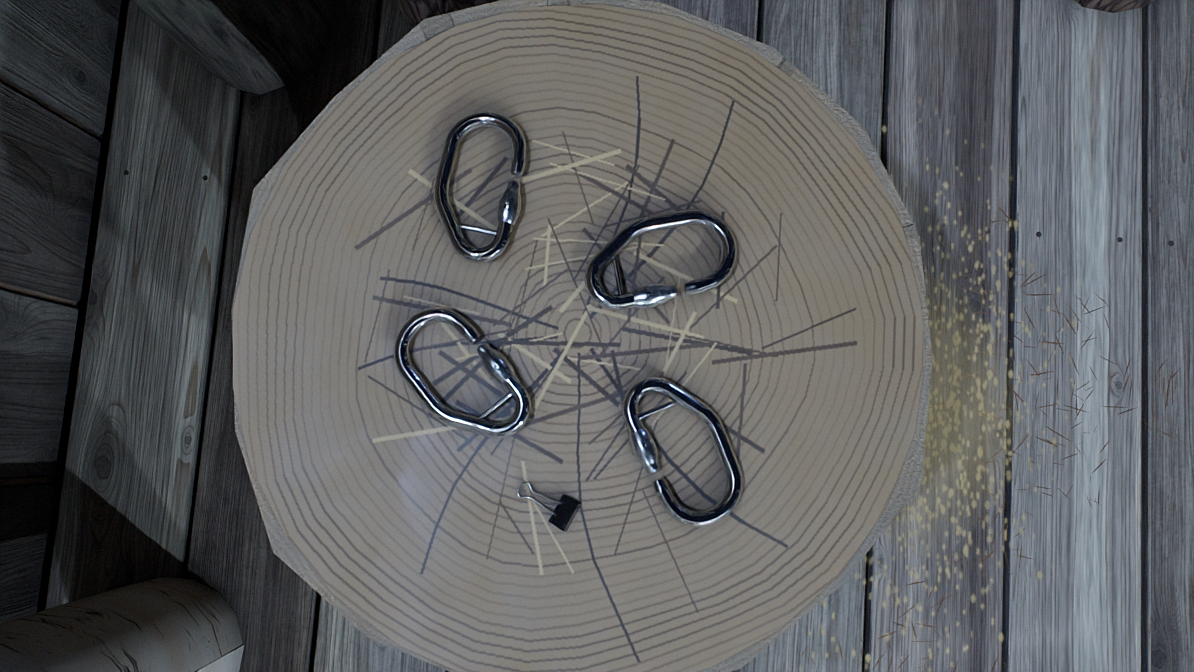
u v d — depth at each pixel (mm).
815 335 570
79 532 951
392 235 579
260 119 1003
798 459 561
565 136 586
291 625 939
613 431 563
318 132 587
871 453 561
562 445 562
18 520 900
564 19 595
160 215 991
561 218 579
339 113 588
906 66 1006
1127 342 969
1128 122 997
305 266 576
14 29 844
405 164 584
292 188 582
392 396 567
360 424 565
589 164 583
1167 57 1006
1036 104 1000
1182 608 937
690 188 581
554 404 565
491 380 567
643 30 594
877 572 943
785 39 1010
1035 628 935
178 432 963
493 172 583
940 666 931
